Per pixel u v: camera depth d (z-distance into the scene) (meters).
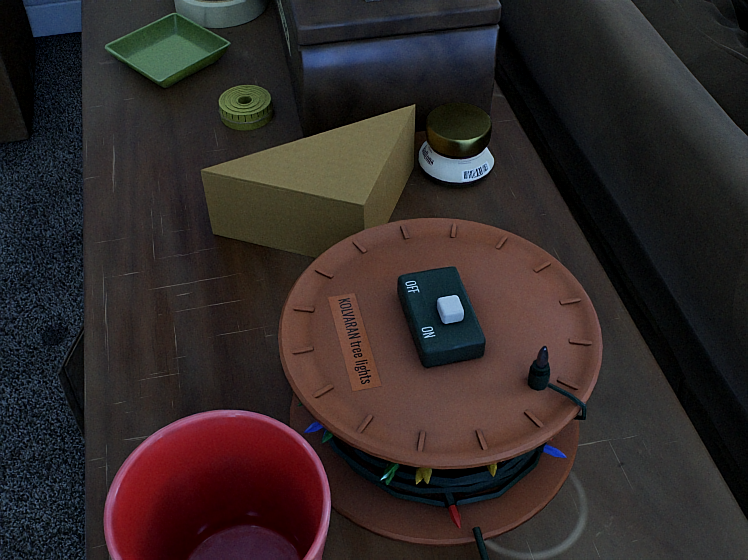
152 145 0.765
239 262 0.666
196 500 0.485
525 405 0.467
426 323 0.485
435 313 0.491
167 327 0.622
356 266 0.539
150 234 0.688
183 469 0.467
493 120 0.785
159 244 0.680
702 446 0.552
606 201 0.861
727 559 0.500
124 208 0.709
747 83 0.794
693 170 0.643
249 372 0.594
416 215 0.700
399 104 0.750
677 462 0.544
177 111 0.798
